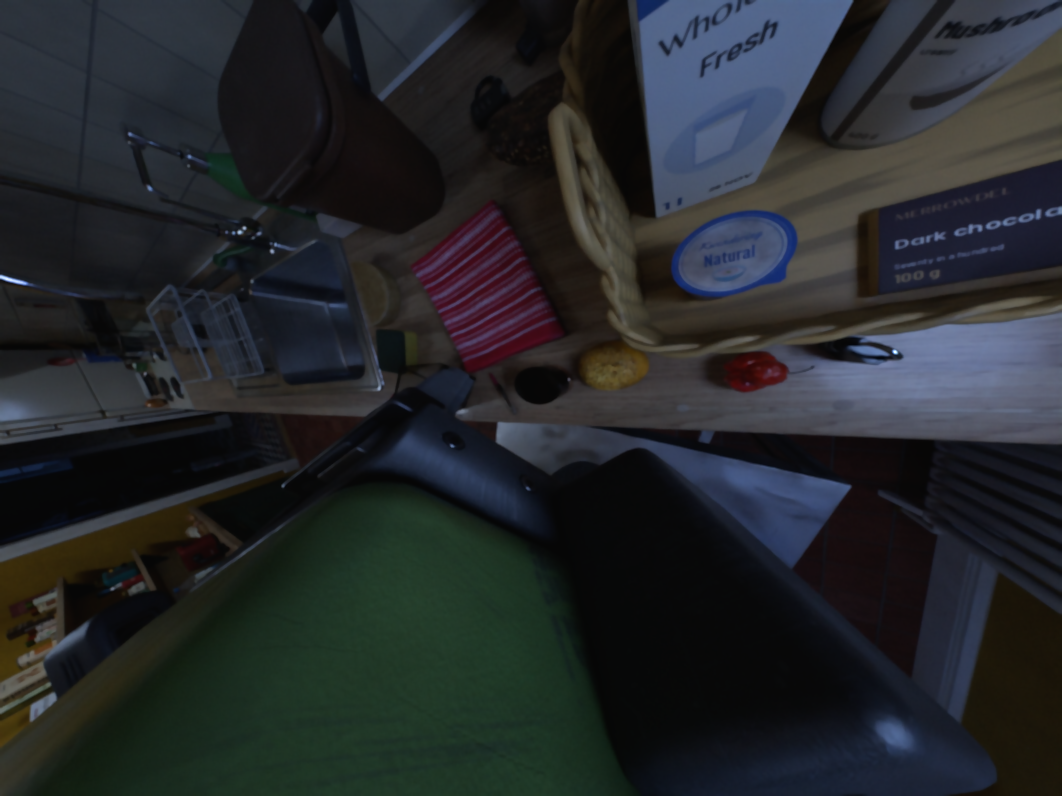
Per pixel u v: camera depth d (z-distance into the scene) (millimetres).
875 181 183
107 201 398
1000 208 157
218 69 303
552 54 254
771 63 117
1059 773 609
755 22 101
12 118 332
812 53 115
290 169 239
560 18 228
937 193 166
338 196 290
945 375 194
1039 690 636
